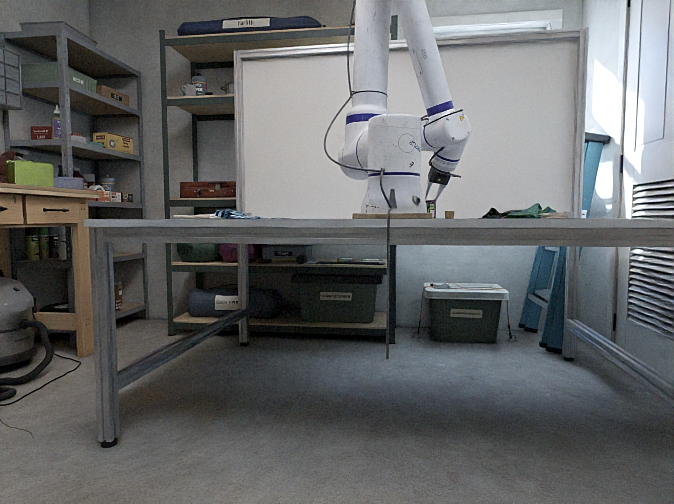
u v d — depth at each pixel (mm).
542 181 2428
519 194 2452
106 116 3371
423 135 1552
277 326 2856
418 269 3160
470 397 1933
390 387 2049
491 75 2431
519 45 2397
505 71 2418
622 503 1214
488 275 3097
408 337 2909
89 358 2480
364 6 1492
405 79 2507
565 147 2396
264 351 2606
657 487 1286
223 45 2924
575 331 2272
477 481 1316
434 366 2338
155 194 3389
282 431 1627
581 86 2334
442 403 1871
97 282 1478
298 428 1650
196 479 1328
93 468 1387
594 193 2679
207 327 2231
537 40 2368
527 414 1765
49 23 2616
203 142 3308
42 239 2798
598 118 2634
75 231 2450
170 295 2938
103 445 1512
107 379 1490
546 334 2552
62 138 2593
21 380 2084
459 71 2457
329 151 2607
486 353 2562
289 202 2668
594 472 1362
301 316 2925
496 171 2463
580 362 2400
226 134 3279
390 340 2759
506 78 2420
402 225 1283
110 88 3077
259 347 2687
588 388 2034
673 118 1896
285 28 2756
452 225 1260
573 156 2386
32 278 2866
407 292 3182
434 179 1752
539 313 2984
